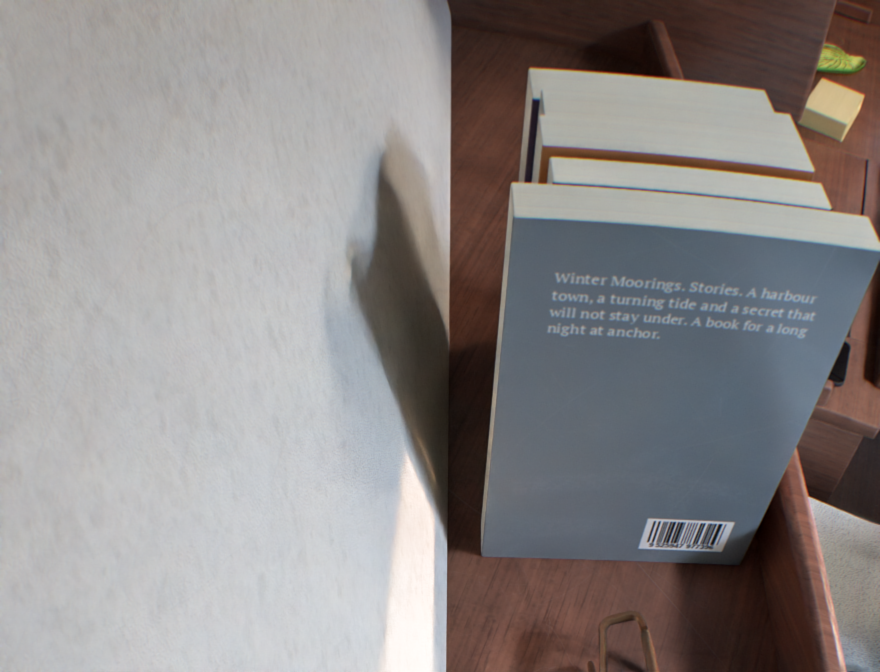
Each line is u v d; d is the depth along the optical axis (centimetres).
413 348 43.4
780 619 44.0
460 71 68.7
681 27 66.2
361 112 38.3
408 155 47.2
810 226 29.8
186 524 20.3
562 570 46.5
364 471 33.7
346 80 36.3
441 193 55.8
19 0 14.4
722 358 34.6
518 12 70.0
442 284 52.5
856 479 190.3
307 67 31.2
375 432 35.6
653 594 46.0
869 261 29.9
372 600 33.1
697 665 44.2
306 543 27.4
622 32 68.5
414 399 42.5
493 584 46.1
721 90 38.4
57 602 15.5
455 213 59.4
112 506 17.4
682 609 45.6
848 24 141.5
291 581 26.0
